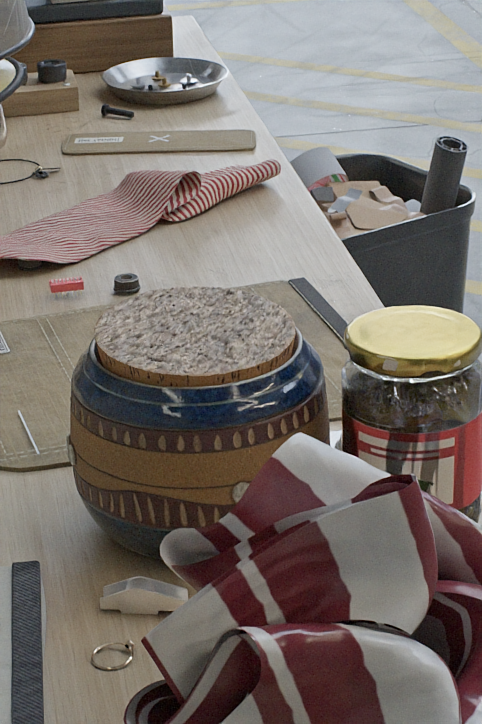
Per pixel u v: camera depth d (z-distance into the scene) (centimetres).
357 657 70.6
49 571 91.6
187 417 87.0
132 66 171.8
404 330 89.2
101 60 174.6
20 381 111.0
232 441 87.4
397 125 457.3
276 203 139.6
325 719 71.5
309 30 545.9
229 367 88.0
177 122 159.3
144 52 175.0
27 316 121.3
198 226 135.6
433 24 548.2
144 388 87.8
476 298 355.0
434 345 87.5
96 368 90.1
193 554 76.3
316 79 497.3
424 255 255.0
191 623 70.9
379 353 87.0
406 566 72.2
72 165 149.6
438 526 75.9
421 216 252.0
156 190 137.7
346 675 70.9
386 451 88.4
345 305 121.1
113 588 88.5
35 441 103.7
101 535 94.7
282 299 121.0
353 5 572.9
